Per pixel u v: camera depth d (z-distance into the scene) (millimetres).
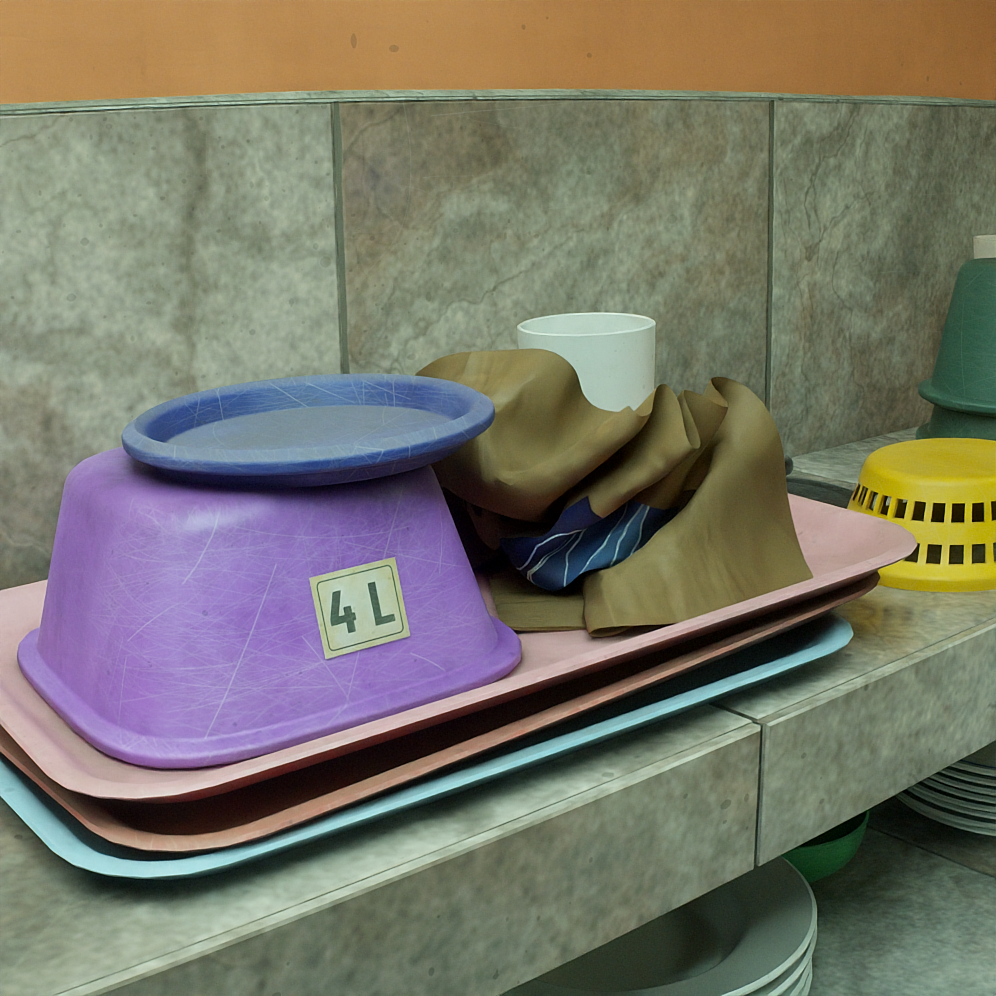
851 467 1015
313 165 754
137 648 514
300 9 740
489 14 817
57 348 684
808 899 761
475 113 814
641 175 905
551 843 525
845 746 635
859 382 1089
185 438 601
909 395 1135
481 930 511
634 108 891
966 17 1112
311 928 461
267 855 483
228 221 729
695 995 683
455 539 571
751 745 590
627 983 741
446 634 557
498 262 845
